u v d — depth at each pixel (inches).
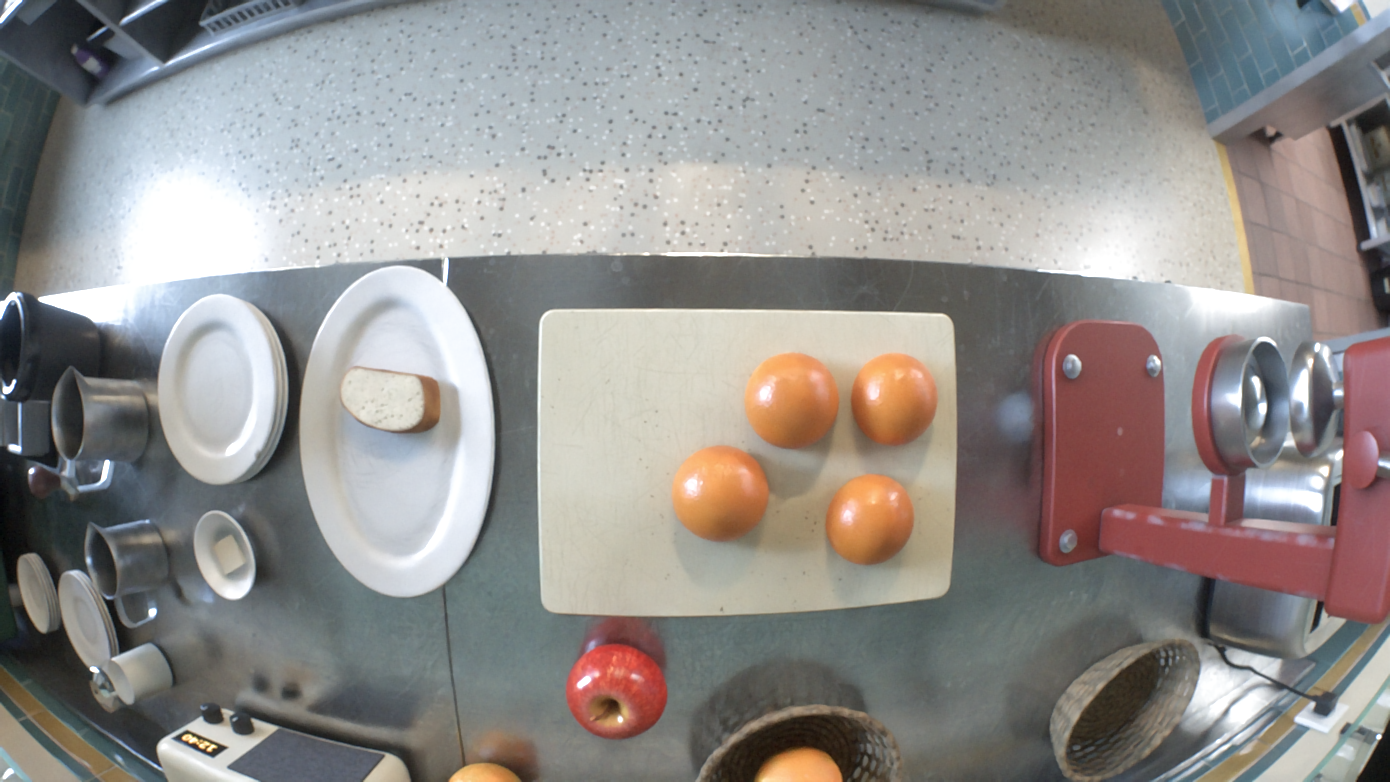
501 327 20.03
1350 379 6.65
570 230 56.63
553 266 20.24
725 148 57.64
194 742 13.65
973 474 19.75
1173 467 19.83
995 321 20.29
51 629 16.59
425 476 19.13
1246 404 11.36
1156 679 18.57
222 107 57.99
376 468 19.12
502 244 56.43
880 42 59.31
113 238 56.19
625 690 16.26
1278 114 45.50
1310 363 8.37
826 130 58.03
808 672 19.02
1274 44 39.19
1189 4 55.40
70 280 55.53
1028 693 18.88
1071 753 17.76
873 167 57.72
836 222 57.07
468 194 56.89
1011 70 59.50
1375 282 57.39
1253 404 11.30
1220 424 11.70
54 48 41.06
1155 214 58.23
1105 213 57.97
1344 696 10.37
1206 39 54.32
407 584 18.49
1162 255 57.70
